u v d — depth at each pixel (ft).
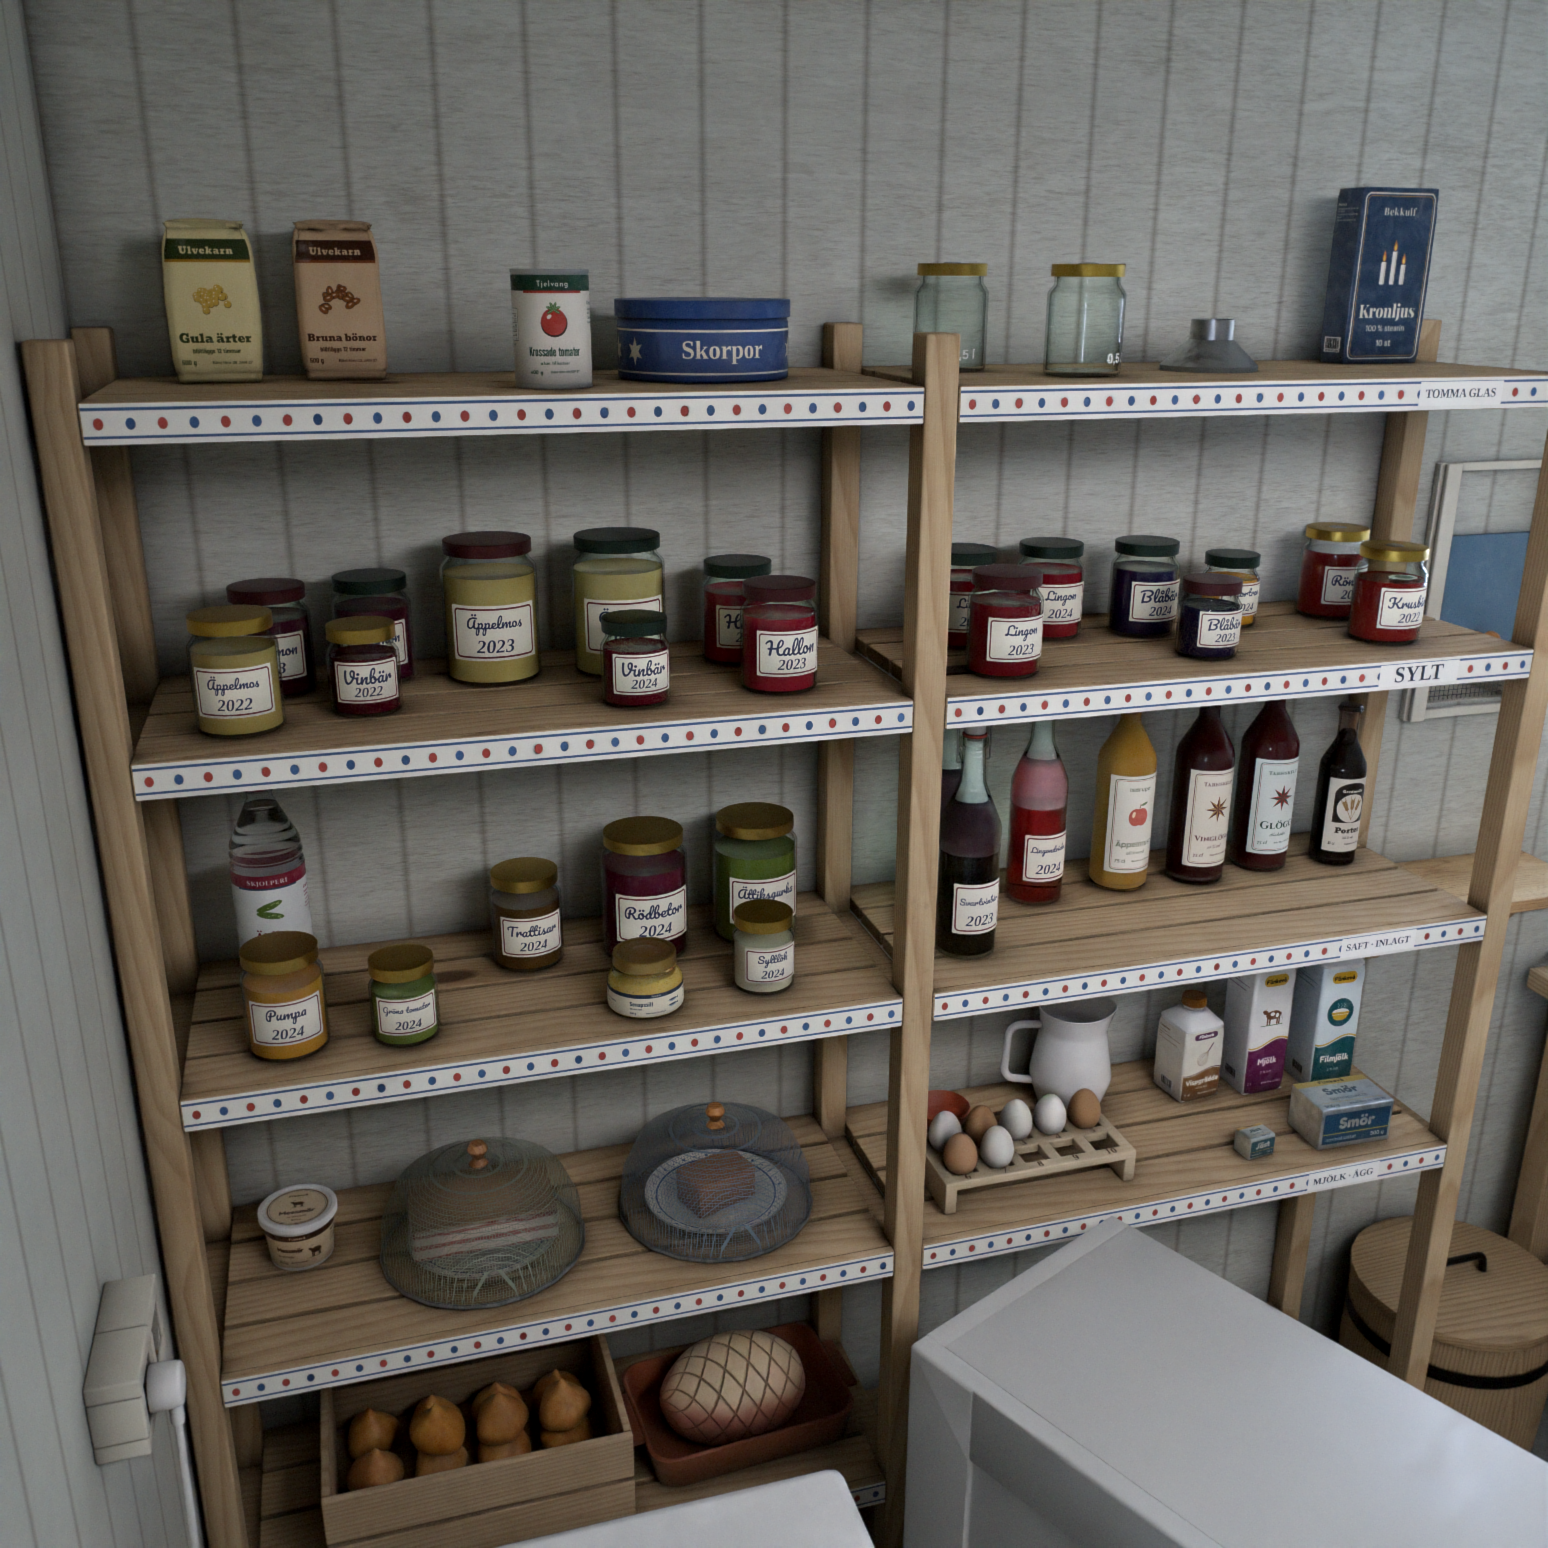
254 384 4.695
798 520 5.860
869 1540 4.021
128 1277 4.352
